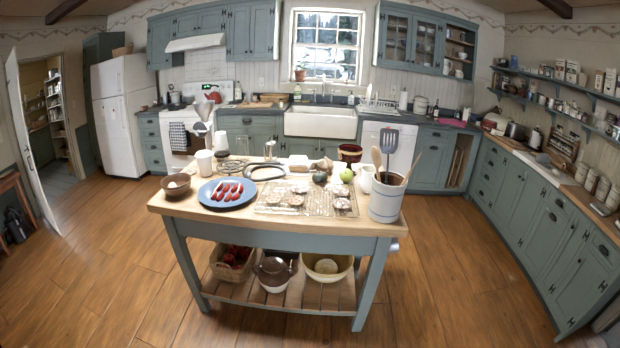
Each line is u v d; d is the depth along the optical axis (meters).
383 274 1.731
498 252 1.857
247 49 2.448
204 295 1.229
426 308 1.413
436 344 1.137
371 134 2.506
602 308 0.691
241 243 1.021
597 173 1.000
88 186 2.478
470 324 1.224
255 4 2.219
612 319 0.558
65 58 1.779
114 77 2.101
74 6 1.219
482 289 1.492
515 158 1.838
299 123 2.485
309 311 1.209
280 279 1.221
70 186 2.394
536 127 1.962
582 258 0.837
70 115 2.180
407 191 2.860
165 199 0.954
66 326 0.756
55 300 0.875
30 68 2.101
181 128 2.427
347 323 1.342
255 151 2.671
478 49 2.508
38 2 0.805
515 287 1.430
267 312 1.388
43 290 0.874
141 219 2.071
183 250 1.078
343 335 1.261
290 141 2.596
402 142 2.520
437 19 2.162
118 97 2.212
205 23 2.311
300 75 2.845
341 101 2.949
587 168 1.135
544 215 1.370
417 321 1.323
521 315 1.160
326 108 2.850
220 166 1.237
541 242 1.352
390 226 0.889
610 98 0.738
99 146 2.507
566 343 0.743
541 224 1.392
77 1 1.163
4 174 1.000
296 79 2.889
